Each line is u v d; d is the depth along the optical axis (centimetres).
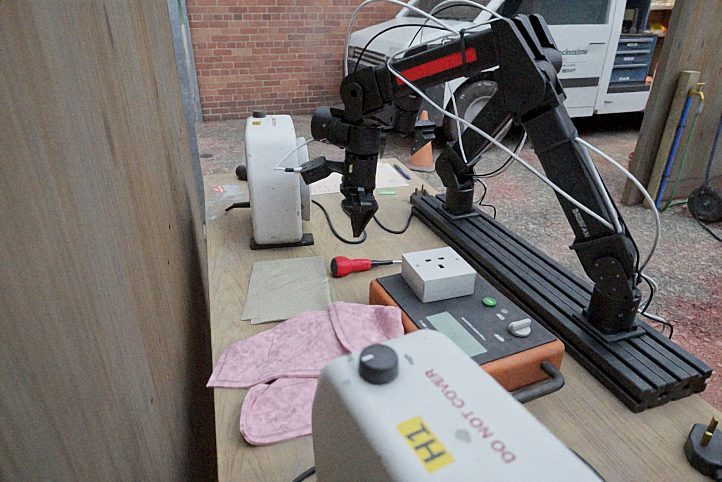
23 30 26.9
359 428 28.9
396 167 147.1
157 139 82.4
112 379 33.9
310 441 56.1
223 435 56.9
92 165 36.4
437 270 71.3
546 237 302.2
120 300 39.9
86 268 32.8
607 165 436.0
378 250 99.3
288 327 72.4
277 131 91.6
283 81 601.1
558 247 290.2
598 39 449.6
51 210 26.6
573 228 64.4
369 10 595.4
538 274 83.8
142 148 63.9
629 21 511.6
